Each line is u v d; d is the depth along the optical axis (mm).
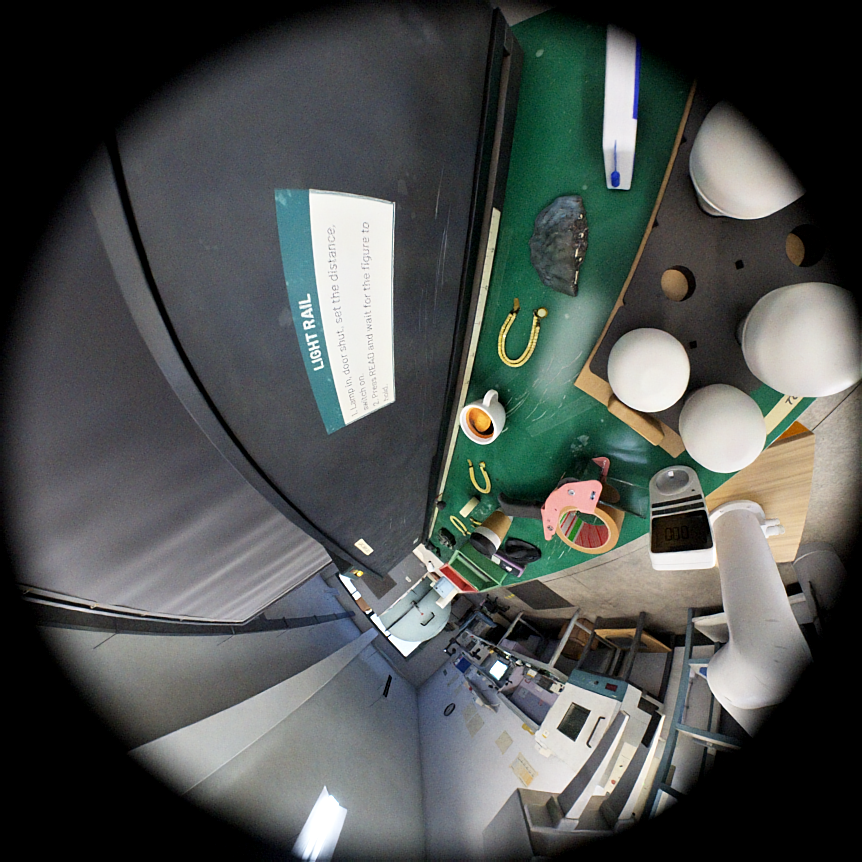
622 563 899
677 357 63
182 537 265
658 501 131
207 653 620
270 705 537
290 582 750
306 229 73
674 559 82
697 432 68
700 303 63
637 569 812
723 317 53
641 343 78
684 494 108
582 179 82
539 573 434
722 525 138
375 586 1343
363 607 1293
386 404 218
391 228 106
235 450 109
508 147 92
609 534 183
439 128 61
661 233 60
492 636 2741
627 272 109
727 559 100
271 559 567
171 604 239
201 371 73
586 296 151
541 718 818
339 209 76
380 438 243
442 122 57
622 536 224
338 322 128
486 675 2160
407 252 129
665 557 88
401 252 126
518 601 2355
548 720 579
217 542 361
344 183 66
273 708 530
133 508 156
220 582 404
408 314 170
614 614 1063
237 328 79
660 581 681
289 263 80
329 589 4308
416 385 239
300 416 146
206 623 367
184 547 276
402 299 156
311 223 73
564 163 80
